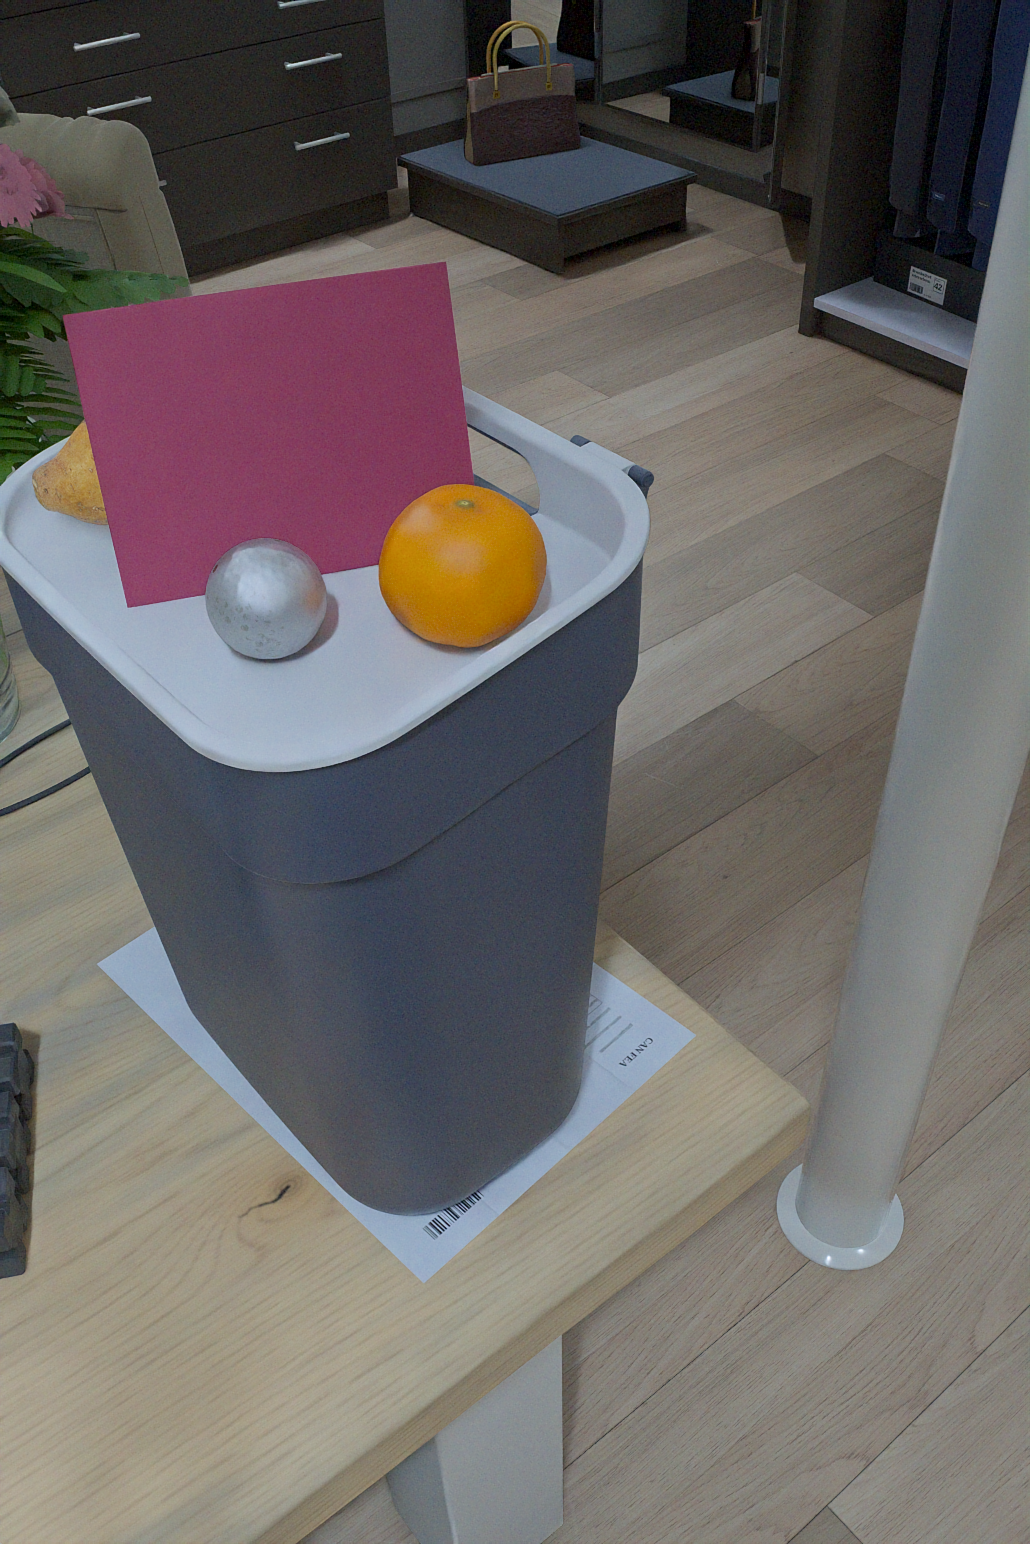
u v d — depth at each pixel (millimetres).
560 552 531
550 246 3567
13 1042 724
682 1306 1443
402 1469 1146
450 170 3765
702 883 1912
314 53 3491
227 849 482
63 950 825
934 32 2667
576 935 596
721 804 2032
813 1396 1365
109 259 1487
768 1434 1337
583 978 628
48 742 976
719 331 3302
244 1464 593
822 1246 1478
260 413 497
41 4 3013
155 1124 730
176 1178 704
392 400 506
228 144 3476
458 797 479
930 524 2609
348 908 492
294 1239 676
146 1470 592
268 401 496
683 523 2633
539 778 509
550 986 603
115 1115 734
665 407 3004
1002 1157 1566
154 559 507
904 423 2921
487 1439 1023
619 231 3653
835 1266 1468
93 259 1497
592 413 2990
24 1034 777
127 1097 743
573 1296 657
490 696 461
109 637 497
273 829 456
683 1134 716
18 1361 631
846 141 2982
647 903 1886
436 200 3863
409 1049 560
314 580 468
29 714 1001
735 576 2489
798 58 3635
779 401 3012
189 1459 595
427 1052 566
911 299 3180
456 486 471
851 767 2086
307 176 3667
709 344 3246
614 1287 685
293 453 505
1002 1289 1444
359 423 506
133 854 641
